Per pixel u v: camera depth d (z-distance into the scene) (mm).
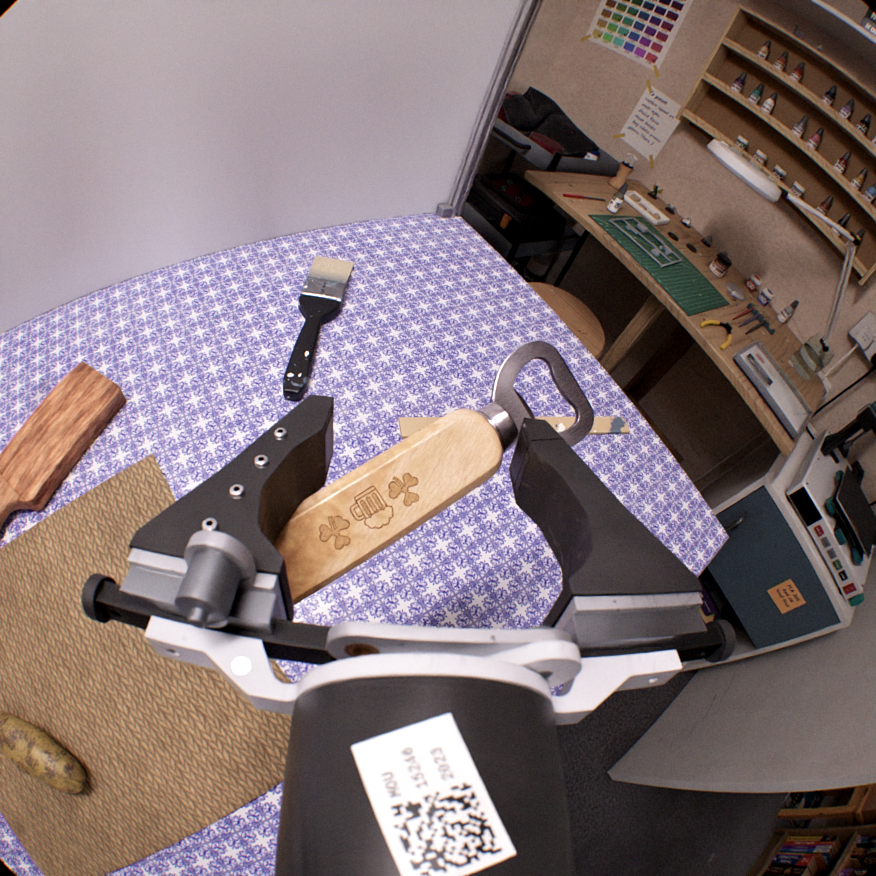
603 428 500
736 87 681
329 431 156
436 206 654
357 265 545
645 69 887
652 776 758
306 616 321
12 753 150
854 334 730
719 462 1242
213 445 372
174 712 247
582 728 979
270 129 398
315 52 340
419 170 572
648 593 105
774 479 748
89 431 324
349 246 563
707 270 884
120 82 244
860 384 773
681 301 738
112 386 347
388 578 355
